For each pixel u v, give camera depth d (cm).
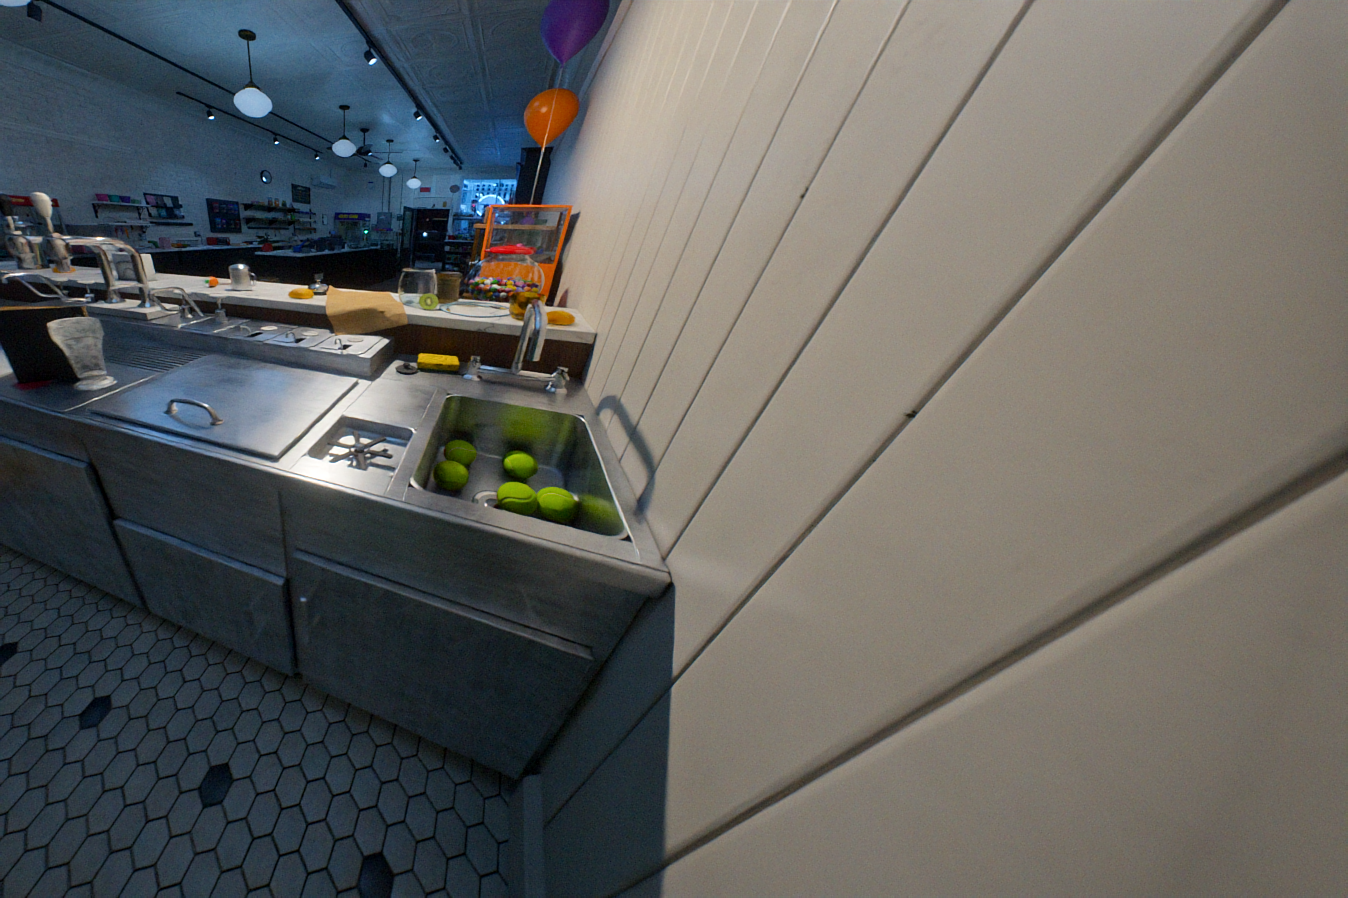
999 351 16.8
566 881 44.7
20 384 74.5
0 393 70.5
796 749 21.8
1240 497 11.0
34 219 332.9
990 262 17.8
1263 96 11.9
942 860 15.2
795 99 33.9
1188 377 12.1
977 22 20.5
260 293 115.3
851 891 17.9
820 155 29.6
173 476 61.3
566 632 45.8
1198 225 12.5
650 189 67.6
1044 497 14.6
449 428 79.9
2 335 70.2
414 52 302.3
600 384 72.1
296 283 443.6
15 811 64.4
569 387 81.4
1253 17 12.4
